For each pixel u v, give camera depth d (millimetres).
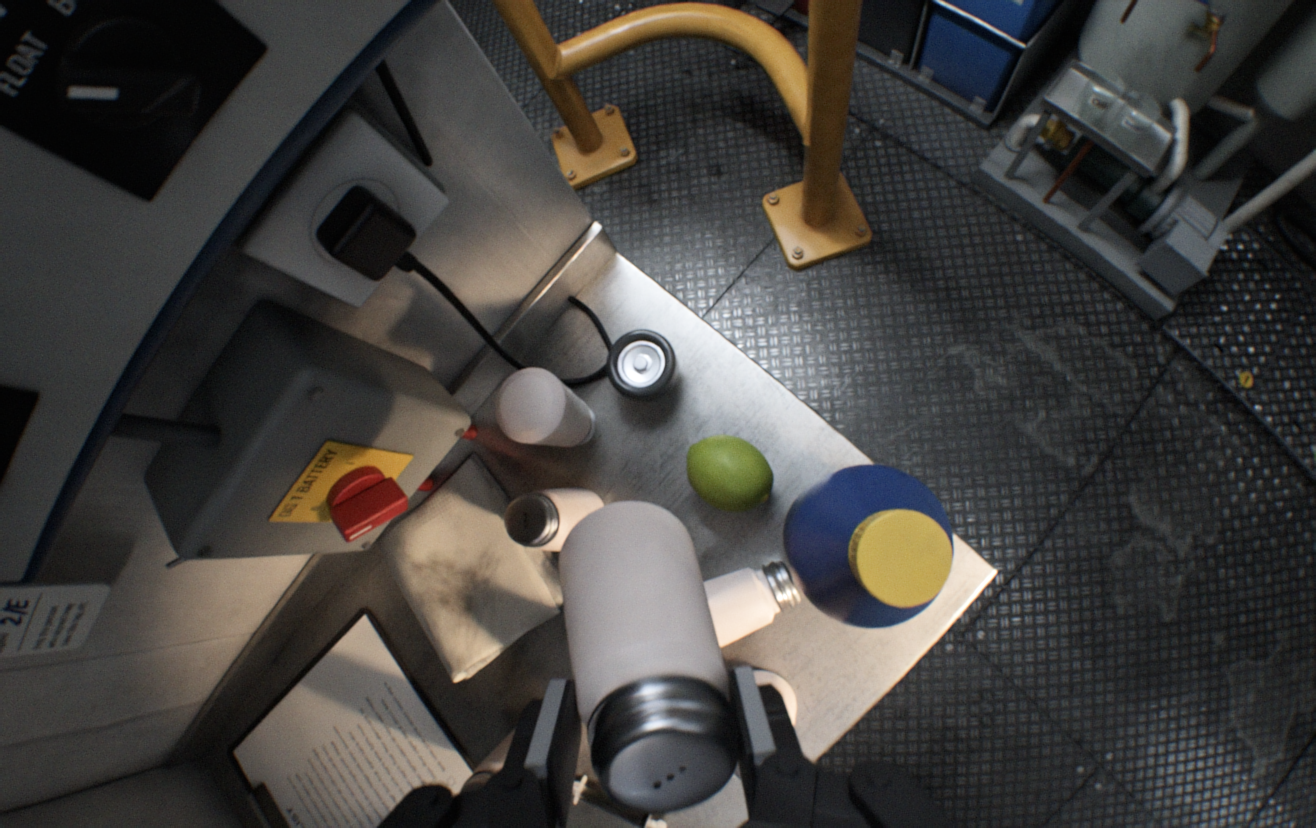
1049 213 1144
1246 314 1022
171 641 405
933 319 1249
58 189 97
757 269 1389
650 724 121
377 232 245
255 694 548
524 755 124
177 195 122
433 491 525
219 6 98
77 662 326
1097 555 1056
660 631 147
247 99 120
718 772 126
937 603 393
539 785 109
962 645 1108
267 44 114
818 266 1347
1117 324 1121
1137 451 1065
